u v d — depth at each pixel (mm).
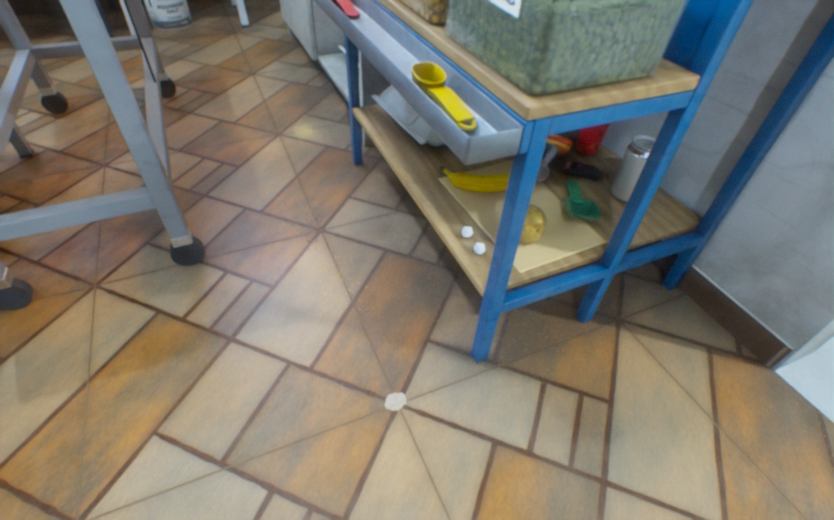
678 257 972
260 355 866
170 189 886
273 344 885
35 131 1418
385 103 1123
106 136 1411
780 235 805
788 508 701
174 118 1505
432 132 1005
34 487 686
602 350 900
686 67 596
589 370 866
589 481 720
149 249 1060
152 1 2002
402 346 892
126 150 1358
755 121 793
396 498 693
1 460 713
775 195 795
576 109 525
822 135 710
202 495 686
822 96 697
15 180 1234
